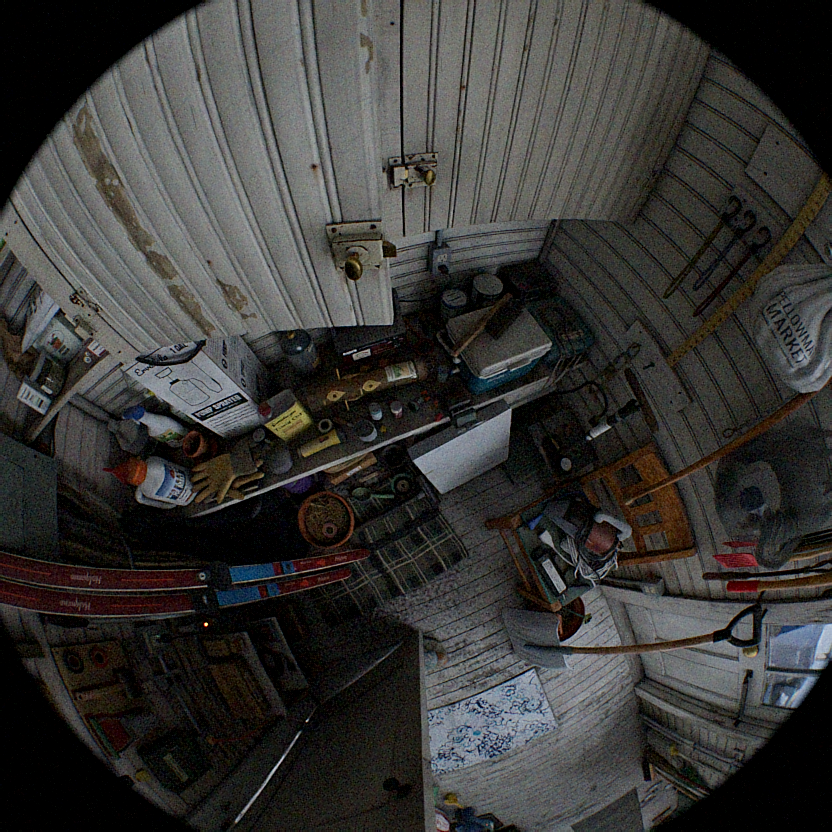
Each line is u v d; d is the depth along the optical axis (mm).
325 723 744
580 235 756
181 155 105
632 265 628
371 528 1430
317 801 219
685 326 543
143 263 191
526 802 603
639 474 900
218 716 458
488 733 950
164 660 439
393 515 1460
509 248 896
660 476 747
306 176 162
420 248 775
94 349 282
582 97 212
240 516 924
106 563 434
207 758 234
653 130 253
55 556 213
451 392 922
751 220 214
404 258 789
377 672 1008
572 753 808
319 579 1093
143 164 92
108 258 159
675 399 644
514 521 1046
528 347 786
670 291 545
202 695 476
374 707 691
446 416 892
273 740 556
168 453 806
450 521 1461
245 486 782
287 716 753
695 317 500
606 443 1050
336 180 171
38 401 224
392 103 208
